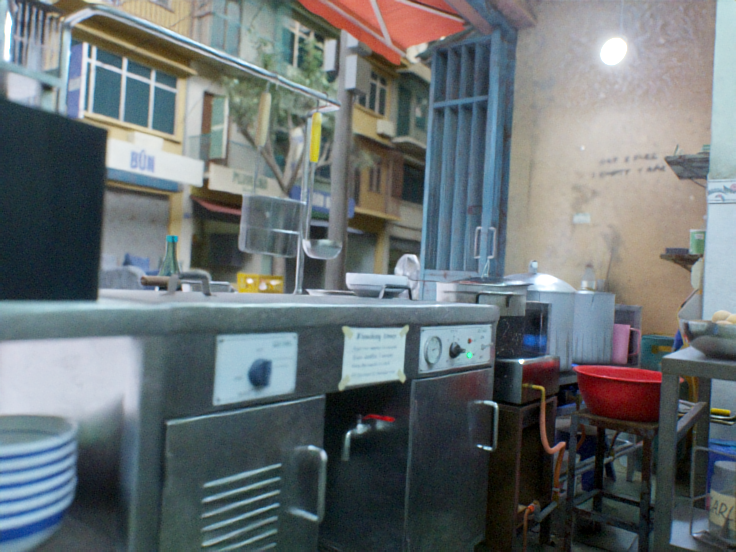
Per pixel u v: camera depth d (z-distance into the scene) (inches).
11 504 25.75
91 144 27.28
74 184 26.60
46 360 35.37
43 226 25.39
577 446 80.24
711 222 94.50
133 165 523.68
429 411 54.06
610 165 139.99
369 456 54.59
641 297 134.93
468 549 61.25
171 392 33.25
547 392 70.73
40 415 31.43
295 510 41.00
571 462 71.40
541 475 74.52
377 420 54.21
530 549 71.33
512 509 64.68
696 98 130.40
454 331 57.26
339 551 55.16
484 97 148.73
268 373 37.34
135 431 28.91
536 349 77.42
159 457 32.81
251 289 254.87
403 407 52.50
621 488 95.97
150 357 29.22
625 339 98.54
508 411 65.48
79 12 40.73
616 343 98.74
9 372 37.85
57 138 25.78
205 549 35.21
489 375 63.11
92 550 29.25
